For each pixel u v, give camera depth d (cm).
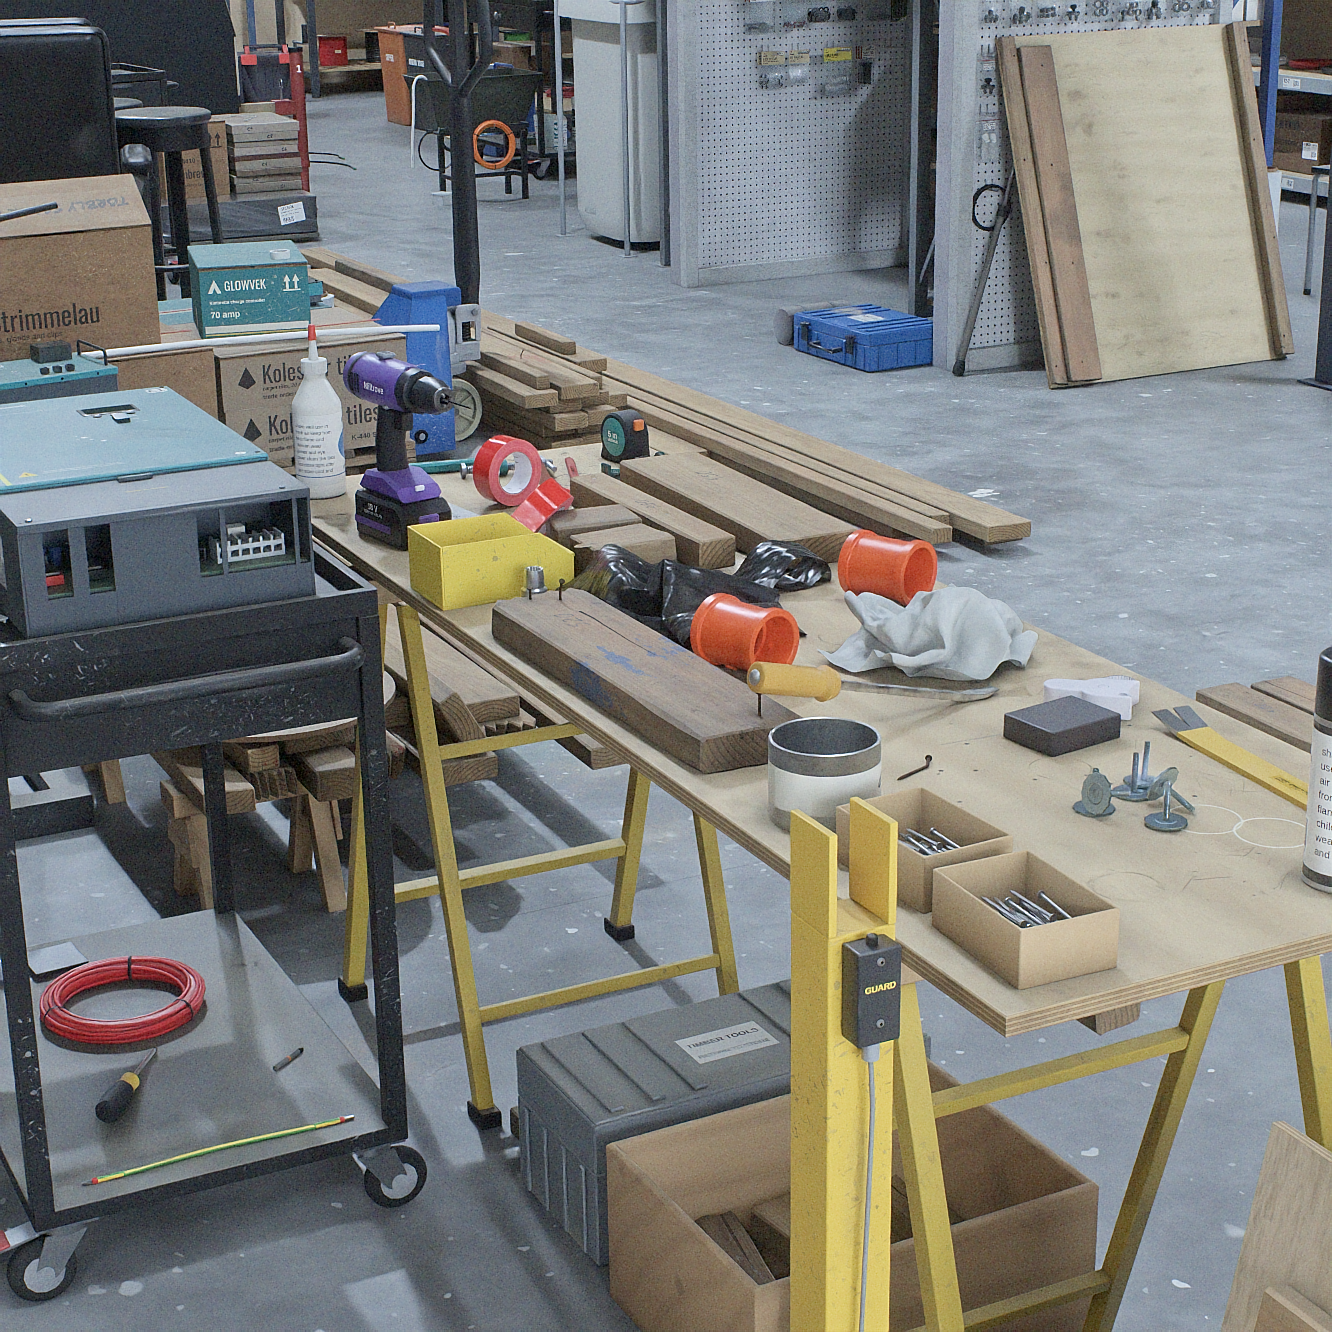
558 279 925.2
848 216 931.7
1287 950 192.1
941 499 582.8
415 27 1388.8
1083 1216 264.3
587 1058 294.1
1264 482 622.6
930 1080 290.5
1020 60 725.4
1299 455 648.7
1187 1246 288.4
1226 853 208.9
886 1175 161.3
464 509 318.2
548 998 322.1
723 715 232.6
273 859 402.6
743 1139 281.8
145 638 261.3
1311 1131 227.6
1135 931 194.5
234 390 592.6
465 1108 322.6
